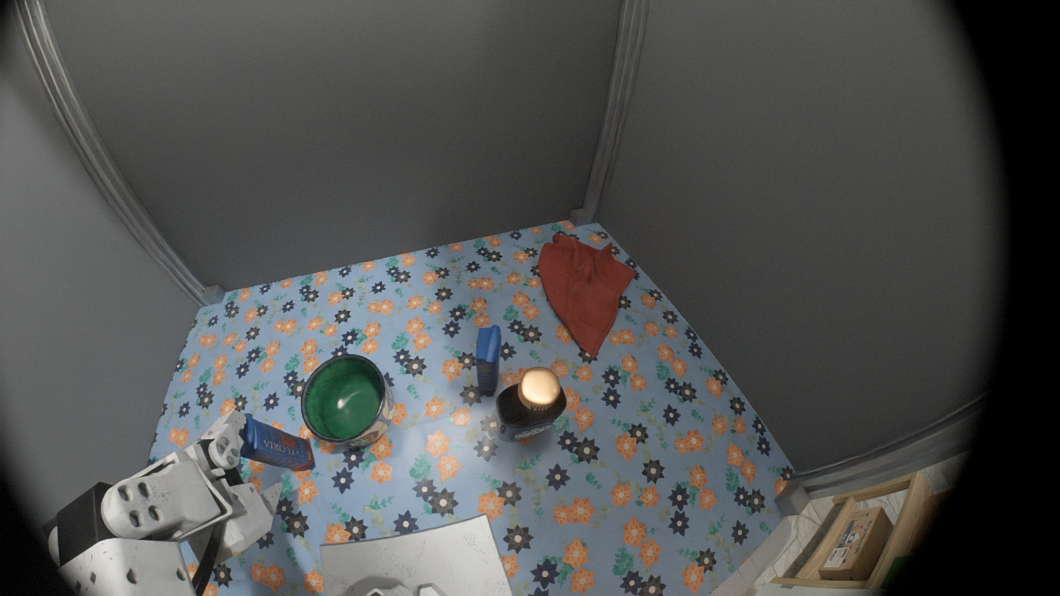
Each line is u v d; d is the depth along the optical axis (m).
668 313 0.383
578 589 0.145
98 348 0.167
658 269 0.415
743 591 0.101
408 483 0.229
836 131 0.134
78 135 0.147
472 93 0.347
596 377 0.317
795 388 0.195
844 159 0.133
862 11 0.073
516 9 0.285
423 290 0.432
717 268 0.303
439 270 0.465
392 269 0.467
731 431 0.236
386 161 0.374
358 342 0.358
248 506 0.094
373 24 0.255
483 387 0.288
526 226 0.545
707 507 0.180
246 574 0.127
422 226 0.469
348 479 0.226
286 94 0.270
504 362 0.339
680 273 0.369
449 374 0.327
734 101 0.229
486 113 0.372
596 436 0.262
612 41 0.340
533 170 0.462
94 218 0.188
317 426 0.223
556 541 0.183
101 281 0.191
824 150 0.150
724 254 0.290
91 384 0.142
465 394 0.308
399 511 0.206
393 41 0.275
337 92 0.292
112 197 0.214
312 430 0.207
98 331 0.173
